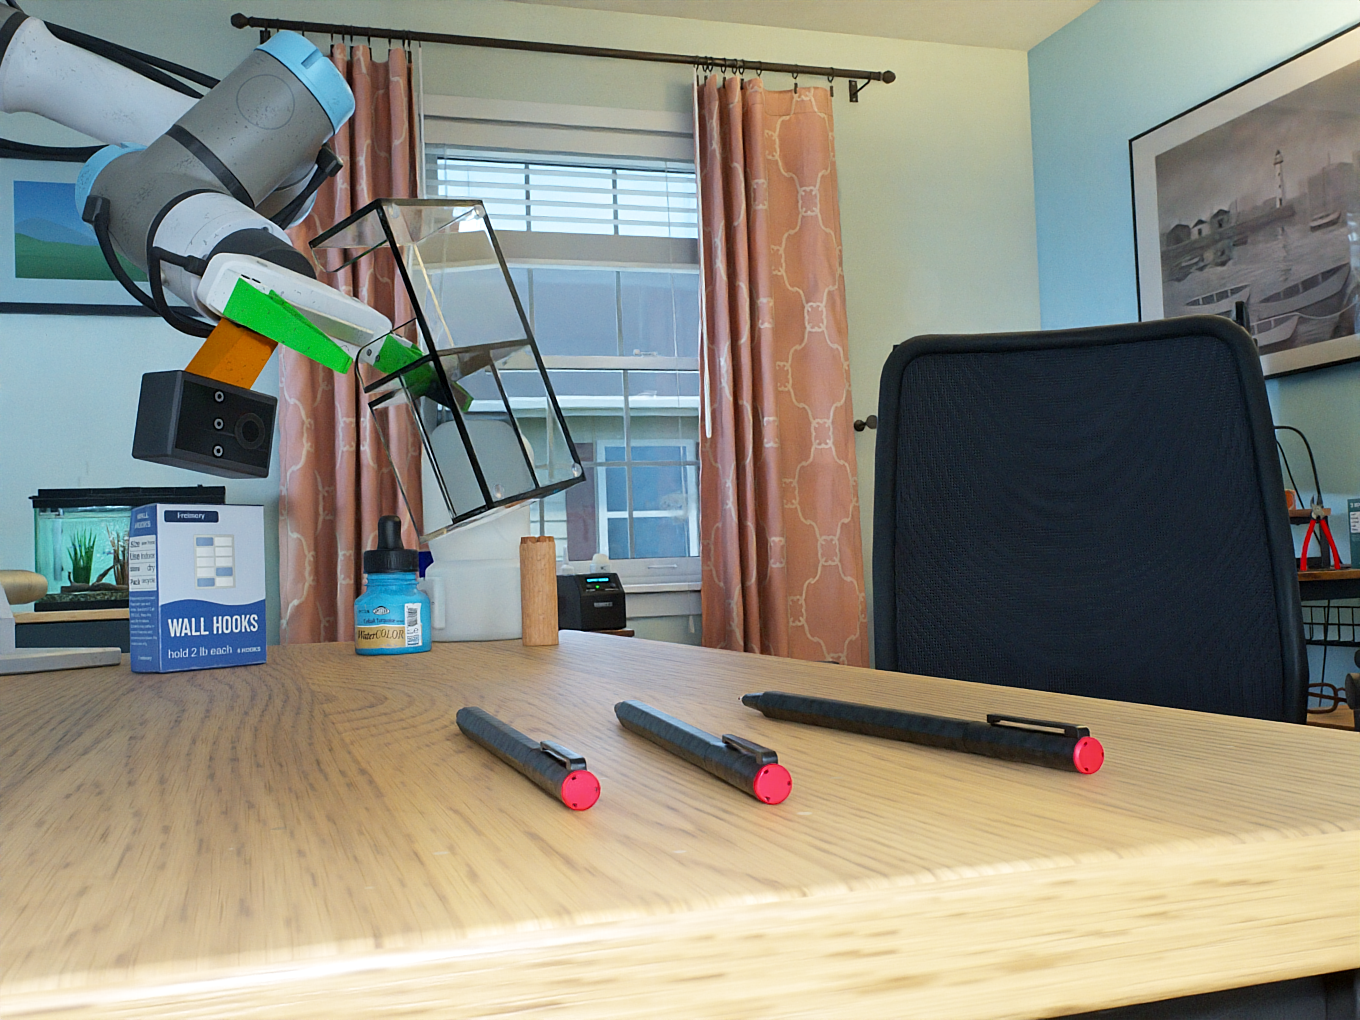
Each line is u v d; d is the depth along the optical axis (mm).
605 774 314
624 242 3877
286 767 348
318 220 3550
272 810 282
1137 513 1461
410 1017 176
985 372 1522
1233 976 216
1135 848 215
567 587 3316
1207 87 3527
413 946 177
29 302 3353
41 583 909
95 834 262
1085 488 1483
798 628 3870
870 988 196
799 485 3896
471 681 616
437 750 371
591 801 267
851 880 200
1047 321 4251
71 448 3386
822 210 3926
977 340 1520
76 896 209
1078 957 207
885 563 1455
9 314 3358
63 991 164
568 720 435
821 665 632
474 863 222
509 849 232
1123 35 3855
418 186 3588
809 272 3916
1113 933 209
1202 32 3540
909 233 4157
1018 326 4261
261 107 758
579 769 268
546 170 3818
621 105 3888
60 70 833
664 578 3938
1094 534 1470
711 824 248
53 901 206
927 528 1483
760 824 246
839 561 3895
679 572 3963
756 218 3833
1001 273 4252
